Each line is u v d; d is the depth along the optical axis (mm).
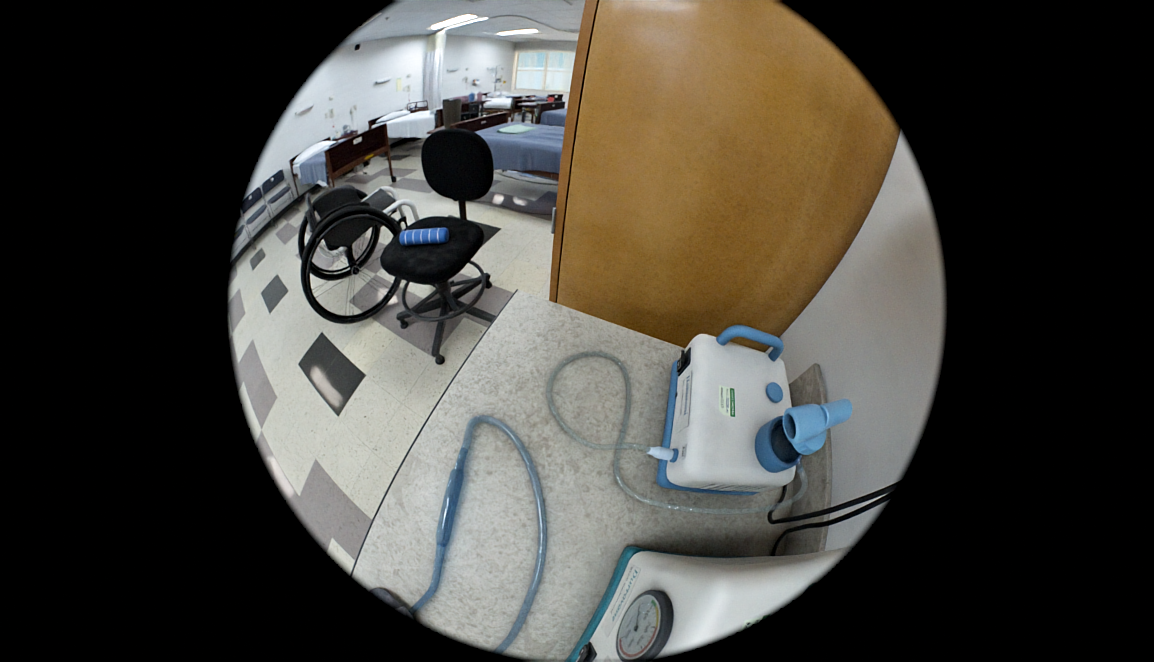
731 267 455
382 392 1026
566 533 219
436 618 94
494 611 128
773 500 246
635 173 402
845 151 222
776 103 236
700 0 158
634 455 295
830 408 141
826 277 378
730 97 263
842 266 338
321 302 1267
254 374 681
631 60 271
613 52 268
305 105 1394
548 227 2186
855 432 202
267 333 925
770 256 408
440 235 983
